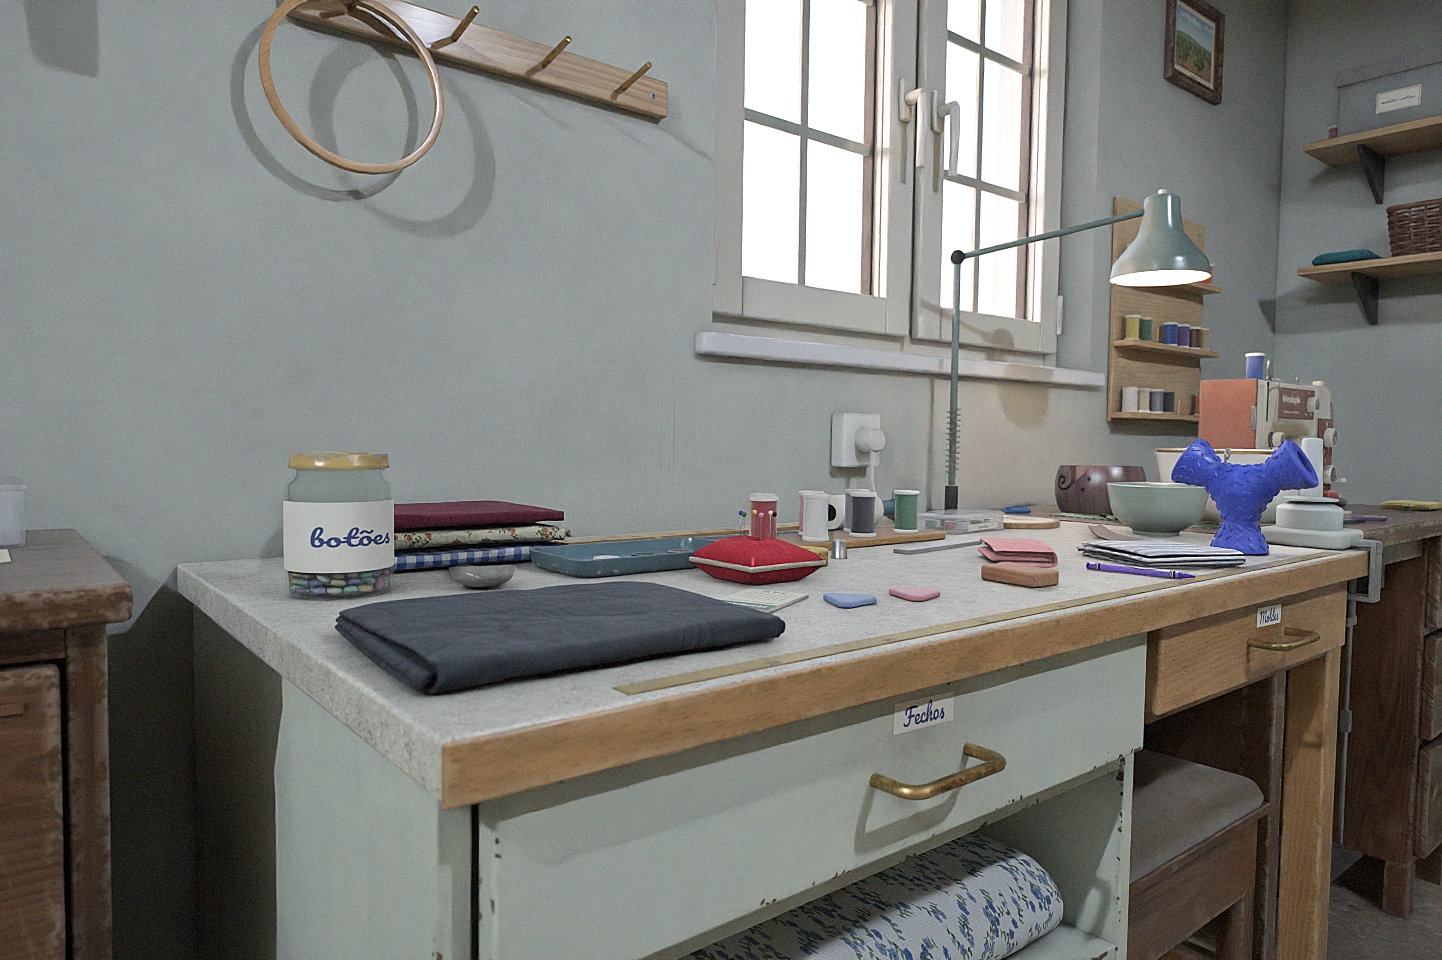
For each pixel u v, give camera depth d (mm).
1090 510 1577
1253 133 2357
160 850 884
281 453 935
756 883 520
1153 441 2097
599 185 1154
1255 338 2423
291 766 608
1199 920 1066
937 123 1630
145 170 851
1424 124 2065
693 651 549
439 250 1029
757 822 518
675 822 482
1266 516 1340
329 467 690
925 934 733
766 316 1411
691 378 1259
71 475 826
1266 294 2454
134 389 853
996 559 931
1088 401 1912
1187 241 1435
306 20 926
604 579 817
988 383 1689
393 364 1003
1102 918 841
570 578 820
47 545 689
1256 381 1533
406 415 1014
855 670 541
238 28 893
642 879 470
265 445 926
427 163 1016
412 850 440
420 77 1007
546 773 414
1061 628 681
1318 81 2409
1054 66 1870
